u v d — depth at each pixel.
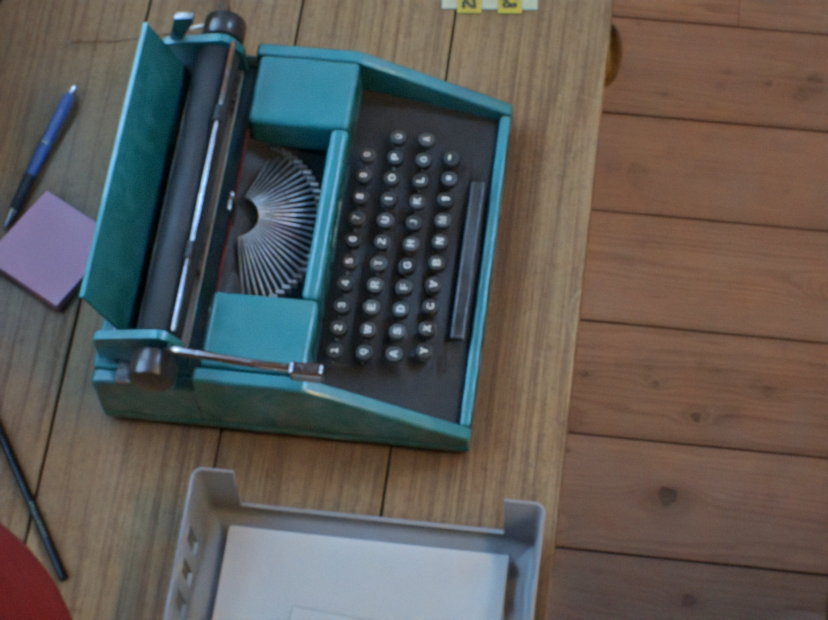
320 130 1.635
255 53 1.772
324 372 1.489
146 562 1.561
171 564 1.560
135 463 1.599
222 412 1.576
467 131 1.694
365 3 1.791
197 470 1.523
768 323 2.477
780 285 2.500
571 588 2.333
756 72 2.643
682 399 2.436
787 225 2.538
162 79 1.628
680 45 2.667
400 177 1.640
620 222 2.549
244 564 1.542
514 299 1.652
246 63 1.665
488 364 1.626
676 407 2.431
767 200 2.556
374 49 1.769
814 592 2.319
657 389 2.443
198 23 1.789
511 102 1.738
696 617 2.311
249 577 1.537
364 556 1.541
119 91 1.759
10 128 1.747
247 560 1.543
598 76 1.747
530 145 1.718
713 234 2.536
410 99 1.695
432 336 1.595
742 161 2.583
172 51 1.646
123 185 1.565
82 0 1.805
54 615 1.231
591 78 1.746
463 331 1.599
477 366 1.593
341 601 1.525
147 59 1.611
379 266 1.603
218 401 1.560
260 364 1.488
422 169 1.656
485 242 1.643
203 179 1.576
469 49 1.765
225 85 1.615
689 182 2.572
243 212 1.629
